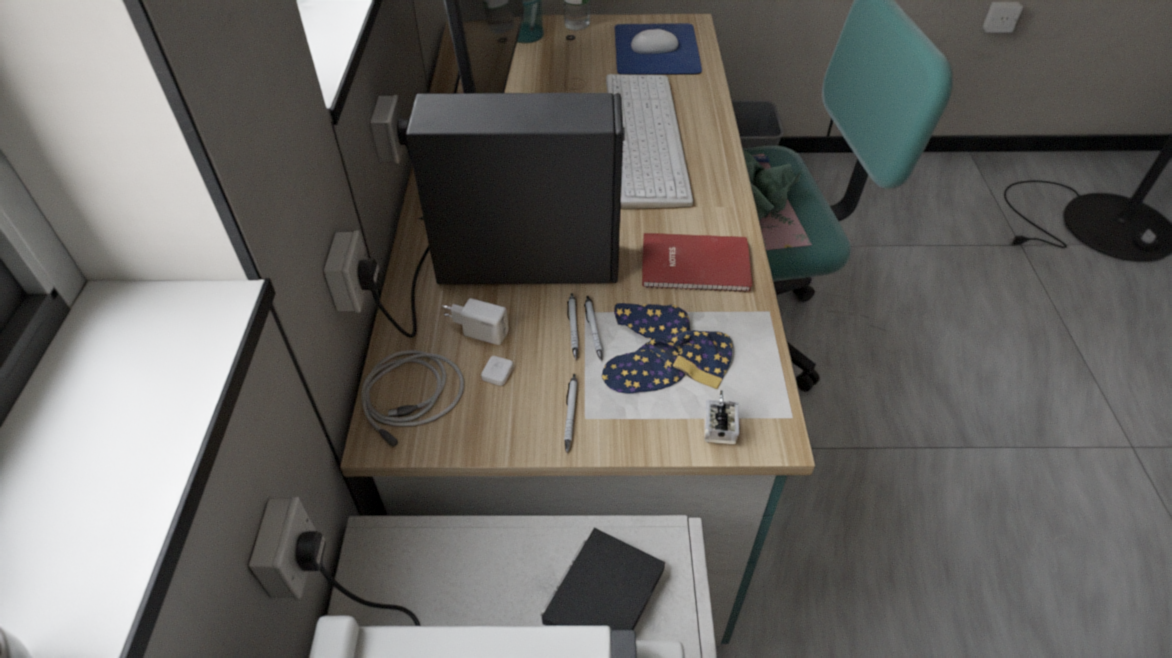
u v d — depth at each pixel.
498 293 1.307
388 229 1.415
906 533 1.818
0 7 0.632
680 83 1.735
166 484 0.689
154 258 0.835
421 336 1.245
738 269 1.323
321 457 1.052
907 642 1.652
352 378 1.193
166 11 0.667
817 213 1.869
